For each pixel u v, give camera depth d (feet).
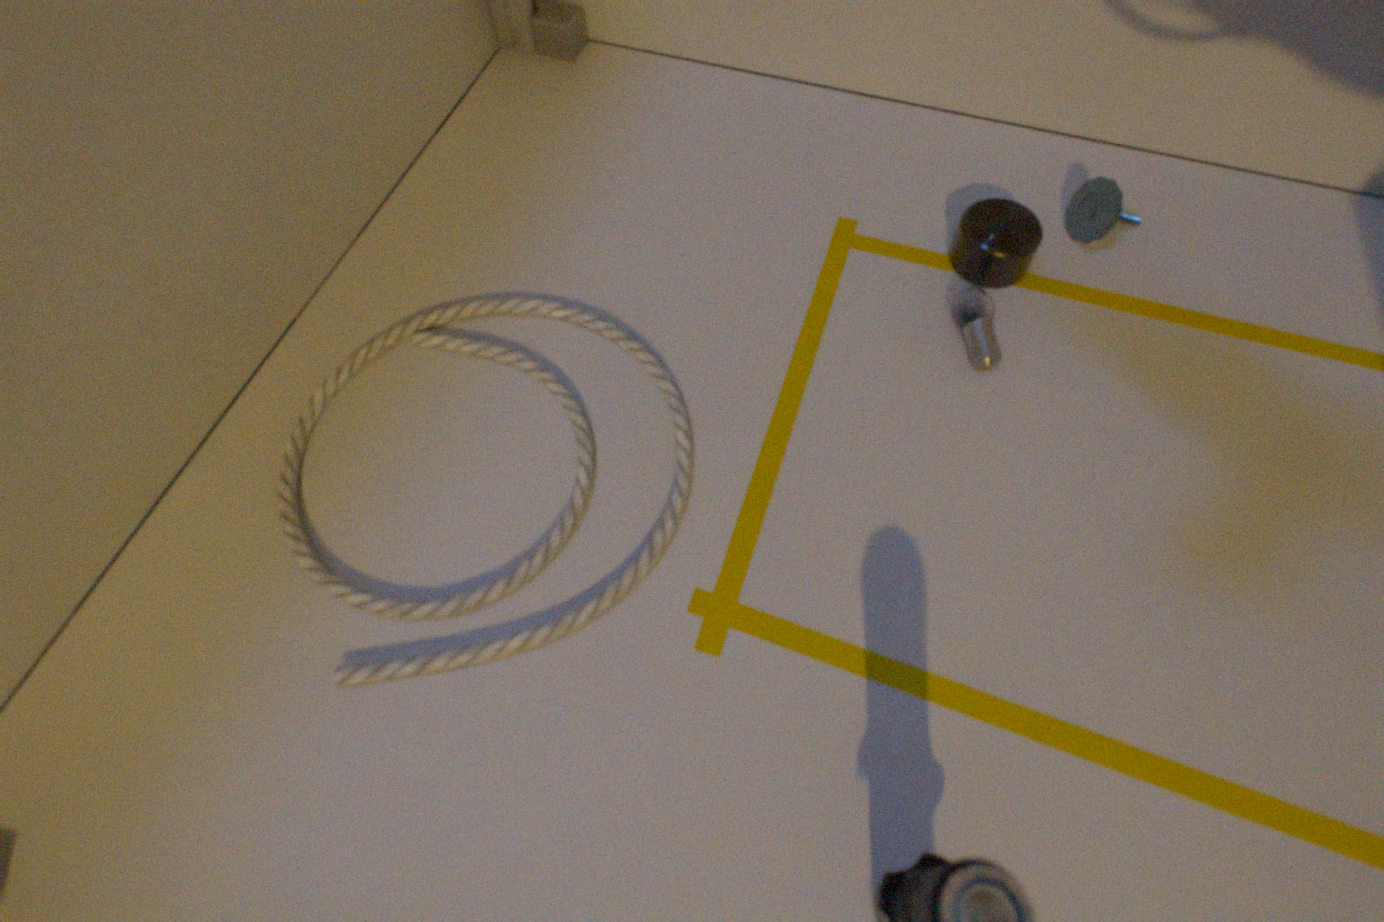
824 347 1.414
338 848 1.025
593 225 1.578
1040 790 1.042
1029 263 1.444
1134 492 1.256
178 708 1.119
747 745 1.078
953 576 1.193
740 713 1.099
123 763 1.084
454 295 1.494
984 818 1.026
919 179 1.624
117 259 1.106
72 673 1.148
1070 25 1.496
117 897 1.002
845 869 1.000
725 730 1.088
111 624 1.184
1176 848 1.004
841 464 1.293
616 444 1.322
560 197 1.620
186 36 1.113
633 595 1.189
